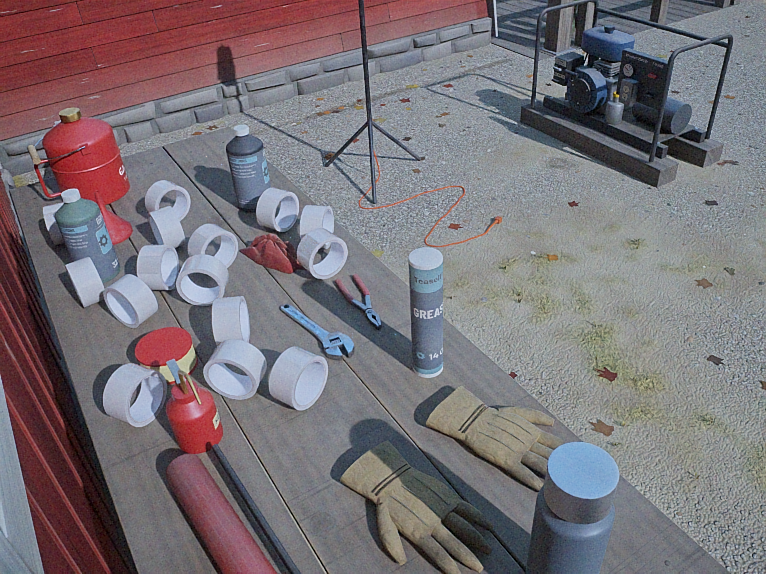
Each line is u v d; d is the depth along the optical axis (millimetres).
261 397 1132
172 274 1409
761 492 1926
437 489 931
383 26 4764
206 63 4223
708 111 4041
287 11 4374
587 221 3130
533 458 966
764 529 1832
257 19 4293
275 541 870
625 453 2067
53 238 1506
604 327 2536
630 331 2510
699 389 2259
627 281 2753
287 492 977
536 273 2830
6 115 3764
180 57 4135
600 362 2389
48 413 1292
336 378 1158
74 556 906
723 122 3909
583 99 3647
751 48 4897
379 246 3058
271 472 1007
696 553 864
